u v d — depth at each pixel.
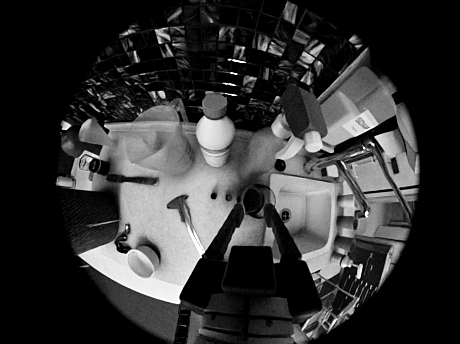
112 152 0.242
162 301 0.641
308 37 0.057
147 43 0.061
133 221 0.220
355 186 0.163
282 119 0.117
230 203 0.289
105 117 0.192
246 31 0.068
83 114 0.135
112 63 0.063
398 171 0.682
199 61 0.113
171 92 0.171
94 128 0.225
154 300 0.615
